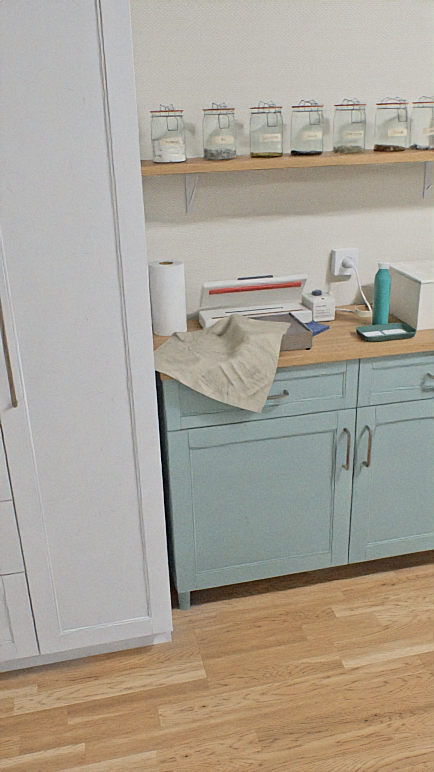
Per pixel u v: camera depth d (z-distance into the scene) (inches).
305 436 84.67
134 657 84.56
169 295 85.09
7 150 59.11
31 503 72.13
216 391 77.77
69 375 68.00
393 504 91.79
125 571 78.28
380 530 92.99
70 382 68.30
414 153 82.58
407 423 87.32
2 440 68.93
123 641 85.21
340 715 75.78
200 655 84.56
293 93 85.67
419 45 86.85
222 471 83.92
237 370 77.76
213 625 89.30
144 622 81.34
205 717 76.06
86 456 71.75
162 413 81.98
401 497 91.64
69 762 71.31
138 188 62.50
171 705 77.70
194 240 89.91
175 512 84.37
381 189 92.94
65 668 83.21
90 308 65.94
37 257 63.05
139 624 81.29
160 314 86.24
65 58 57.44
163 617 81.69
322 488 88.21
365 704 77.04
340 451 86.38
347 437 84.28
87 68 58.09
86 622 79.77
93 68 58.19
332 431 85.27
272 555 90.51
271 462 85.00
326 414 83.86
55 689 80.26
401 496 91.58
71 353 67.20
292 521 89.13
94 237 63.51
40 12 55.78
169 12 79.20
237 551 89.00
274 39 82.81
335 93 86.80
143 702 78.19
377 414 85.51
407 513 92.92
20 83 57.40
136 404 70.52
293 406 82.41
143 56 80.35
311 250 94.01
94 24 56.96
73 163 60.69
